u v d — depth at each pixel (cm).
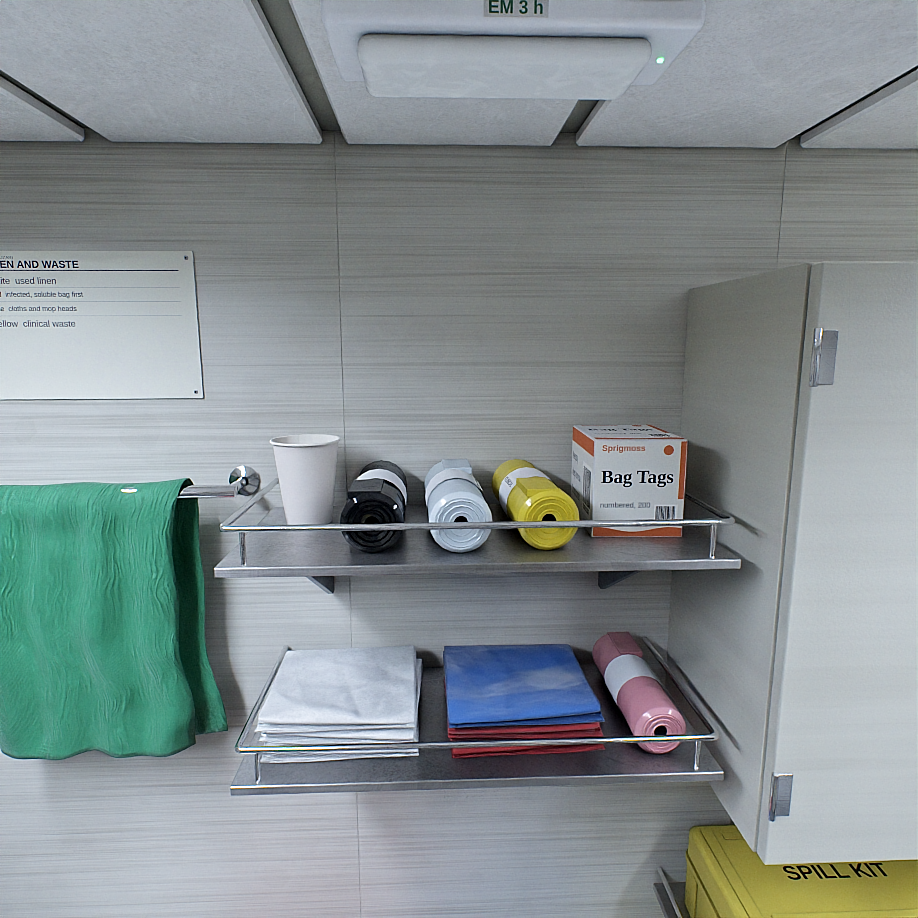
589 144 79.8
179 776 94.3
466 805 97.1
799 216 83.6
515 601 91.5
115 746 82.6
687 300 84.9
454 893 99.8
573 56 47.8
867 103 68.9
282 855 97.3
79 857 96.0
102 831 95.4
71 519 77.7
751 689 69.0
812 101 66.1
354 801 96.2
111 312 81.9
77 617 79.5
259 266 82.0
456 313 84.0
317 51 54.6
